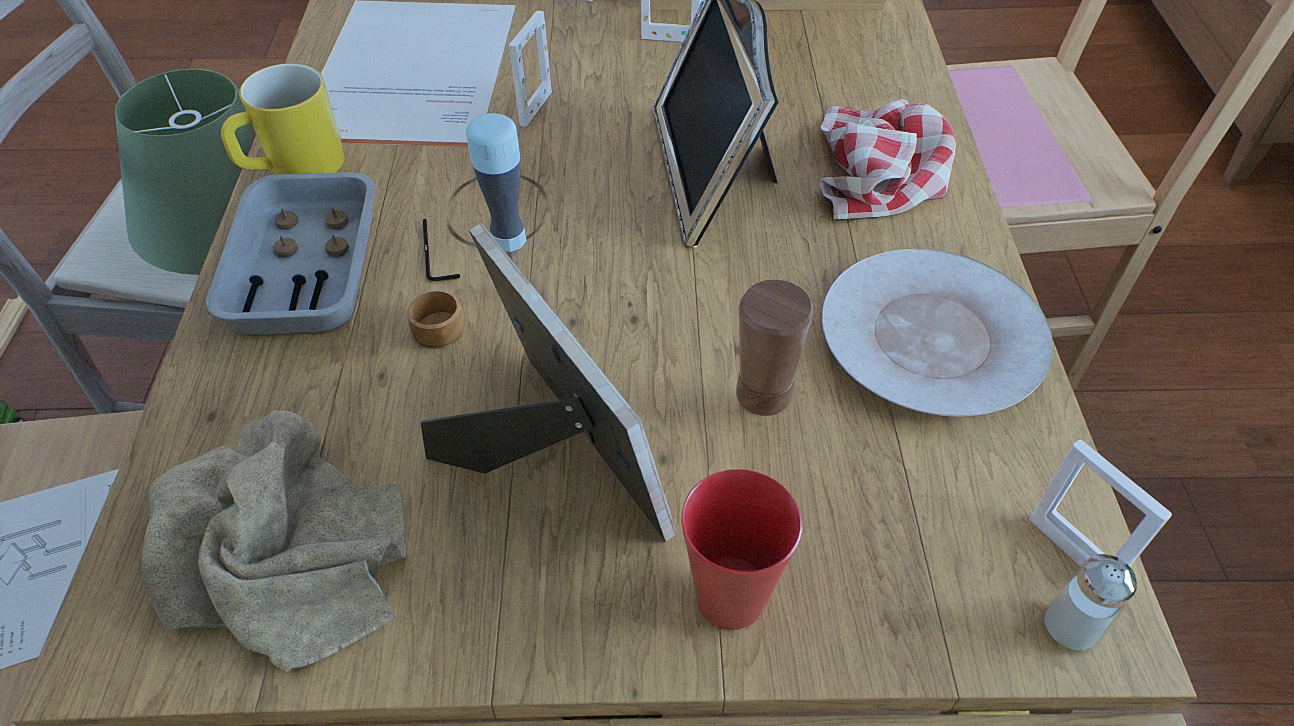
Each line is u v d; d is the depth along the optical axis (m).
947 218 0.965
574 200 0.988
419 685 0.658
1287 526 1.584
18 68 2.466
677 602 0.696
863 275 0.889
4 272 1.291
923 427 0.796
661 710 0.661
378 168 1.023
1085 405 1.746
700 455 0.779
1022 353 0.828
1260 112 1.988
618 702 0.649
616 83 1.123
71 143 2.267
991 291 0.876
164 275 1.345
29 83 1.340
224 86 1.364
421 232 0.957
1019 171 1.472
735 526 0.670
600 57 1.159
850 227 0.957
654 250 0.938
